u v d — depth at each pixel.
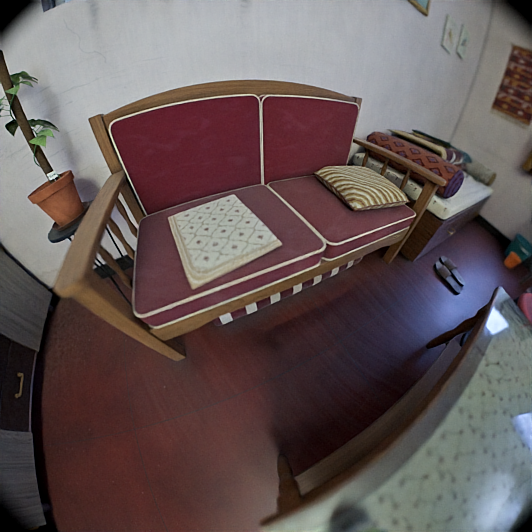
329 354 0.687
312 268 0.601
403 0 0.311
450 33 0.436
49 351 0.586
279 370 0.651
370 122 0.943
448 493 0.111
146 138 0.473
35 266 0.604
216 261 0.475
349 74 0.661
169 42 0.347
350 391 0.590
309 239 0.554
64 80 0.256
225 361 0.669
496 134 0.896
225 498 0.353
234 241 0.521
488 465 0.115
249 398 0.583
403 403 0.431
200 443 0.470
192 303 0.443
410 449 0.177
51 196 0.347
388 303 0.832
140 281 0.449
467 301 0.815
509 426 0.143
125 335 0.705
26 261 0.555
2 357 0.308
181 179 0.642
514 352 0.237
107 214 0.357
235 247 0.507
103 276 0.897
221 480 0.393
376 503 0.132
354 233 0.585
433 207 0.722
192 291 0.435
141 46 0.316
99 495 0.265
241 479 0.400
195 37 0.368
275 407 0.564
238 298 0.528
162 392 0.572
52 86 0.242
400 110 0.928
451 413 0.198
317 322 0.779
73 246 0.270
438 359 0.506
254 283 0.502
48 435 0.342
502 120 0.772
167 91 0.440
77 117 0.372
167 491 0.343
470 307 0.787
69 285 0.211
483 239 1.254
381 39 0.515
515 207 1.000
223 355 0.684
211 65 0.472
